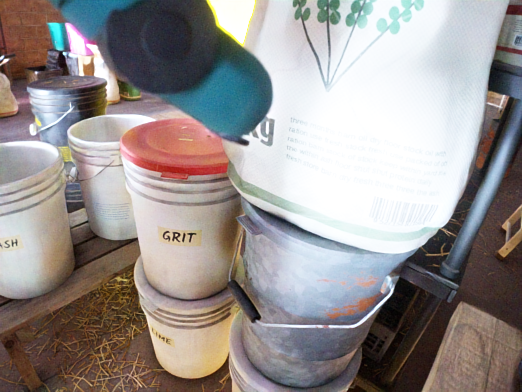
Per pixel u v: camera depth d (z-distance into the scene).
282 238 0.441
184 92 0.092
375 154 0.355
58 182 0.790
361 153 0.356
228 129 0.105
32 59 4.880
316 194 0.391
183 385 0.967
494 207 2.331
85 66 3.919
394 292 1.078
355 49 0.322
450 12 0.286
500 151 0.515
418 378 1.042
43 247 0.794
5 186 0.653
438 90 0.315
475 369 0.274
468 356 0.287
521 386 0.242
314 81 0.353
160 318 0.841
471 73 0.314
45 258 0.811
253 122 0.108
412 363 1.098
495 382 0.262
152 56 0.080
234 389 0.772
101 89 1.211
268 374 0.627
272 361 0.598
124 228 1.087
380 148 0.350
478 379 0.264
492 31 0.292
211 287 0.806
